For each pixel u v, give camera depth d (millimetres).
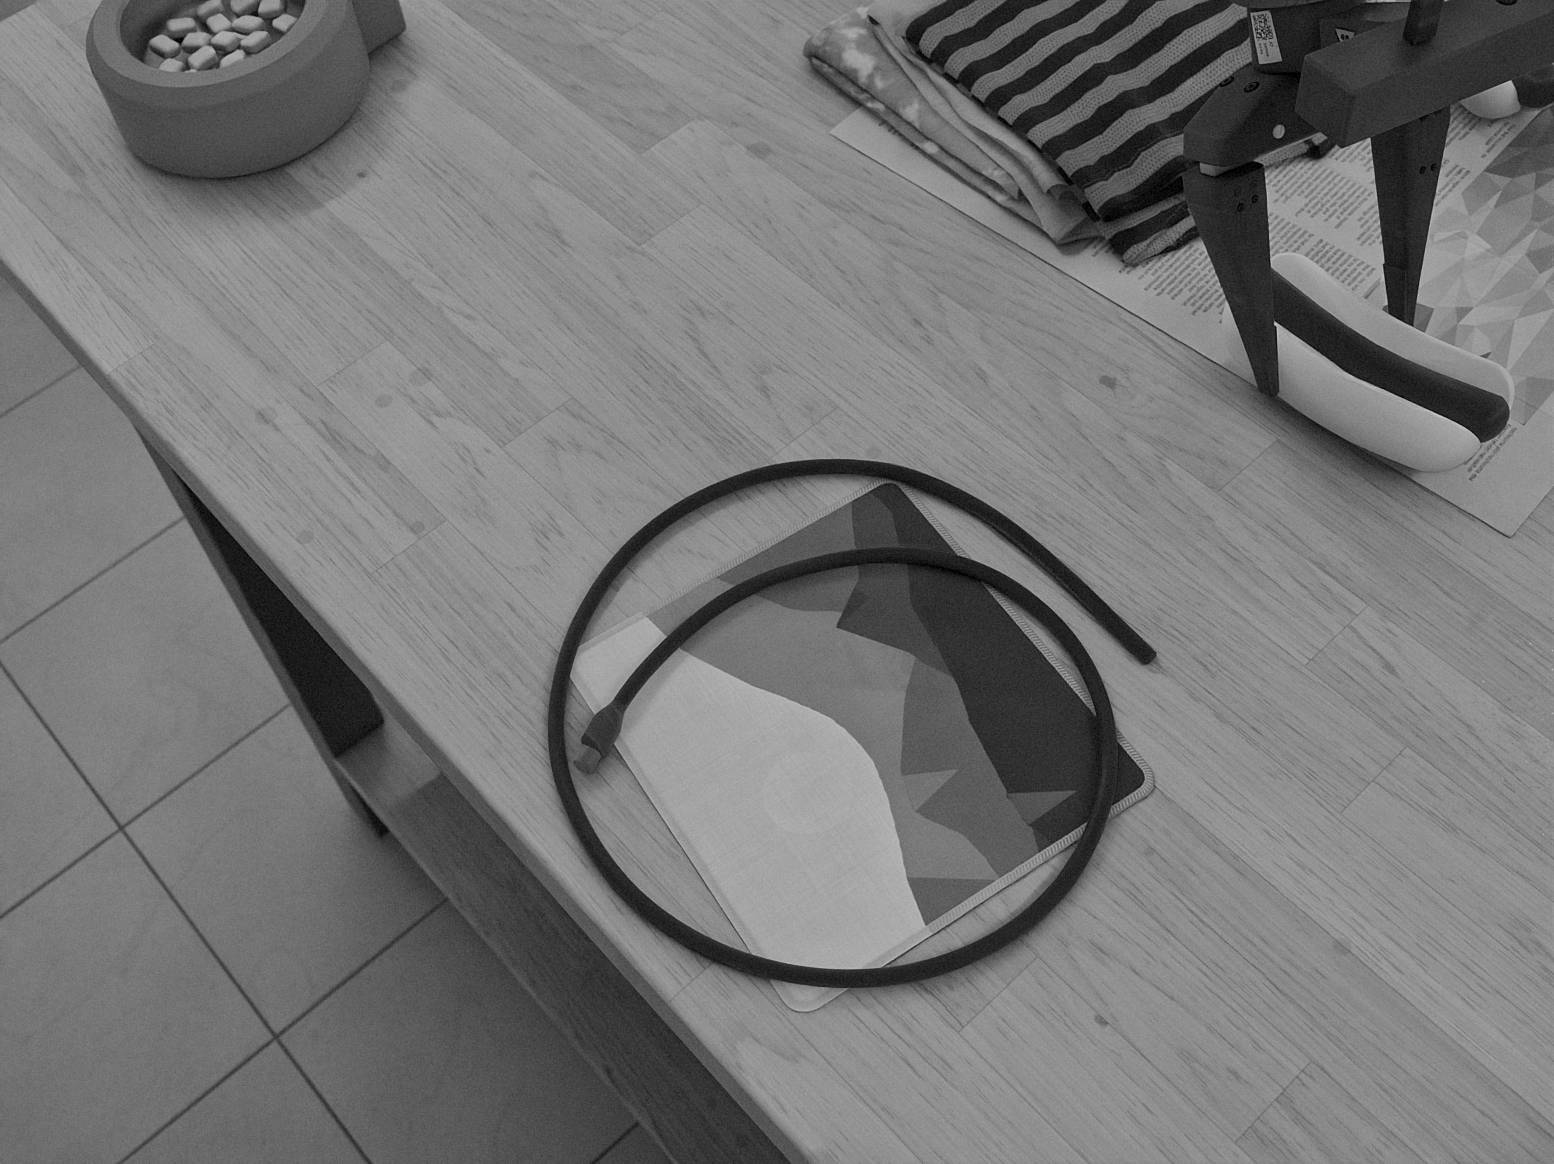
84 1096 1618
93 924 1717
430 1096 1596
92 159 991
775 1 1027
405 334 897
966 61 926
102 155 992
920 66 945
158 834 1768
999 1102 655
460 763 753
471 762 753
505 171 961
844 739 745
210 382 888
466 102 995
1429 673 745
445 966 1667
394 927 1693
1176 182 903
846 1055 669
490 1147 1566
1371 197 903
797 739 746
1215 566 783
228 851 1752
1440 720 732
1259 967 677
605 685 768
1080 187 883
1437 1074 649
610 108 984
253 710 1844
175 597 1934
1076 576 777
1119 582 782
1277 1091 650
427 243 933
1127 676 754
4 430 2092
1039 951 687
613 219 934
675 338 882
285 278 926
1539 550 776
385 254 931
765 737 748
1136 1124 646
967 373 856
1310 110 664
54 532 1998
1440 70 652
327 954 1682
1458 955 674
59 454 2064
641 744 750
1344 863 699
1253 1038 661
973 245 905
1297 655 754
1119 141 903
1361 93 639
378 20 1008
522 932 1503
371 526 828
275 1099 1605
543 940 1497
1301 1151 637
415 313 905
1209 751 731
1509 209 892
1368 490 800
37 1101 1619
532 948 1494
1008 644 766
